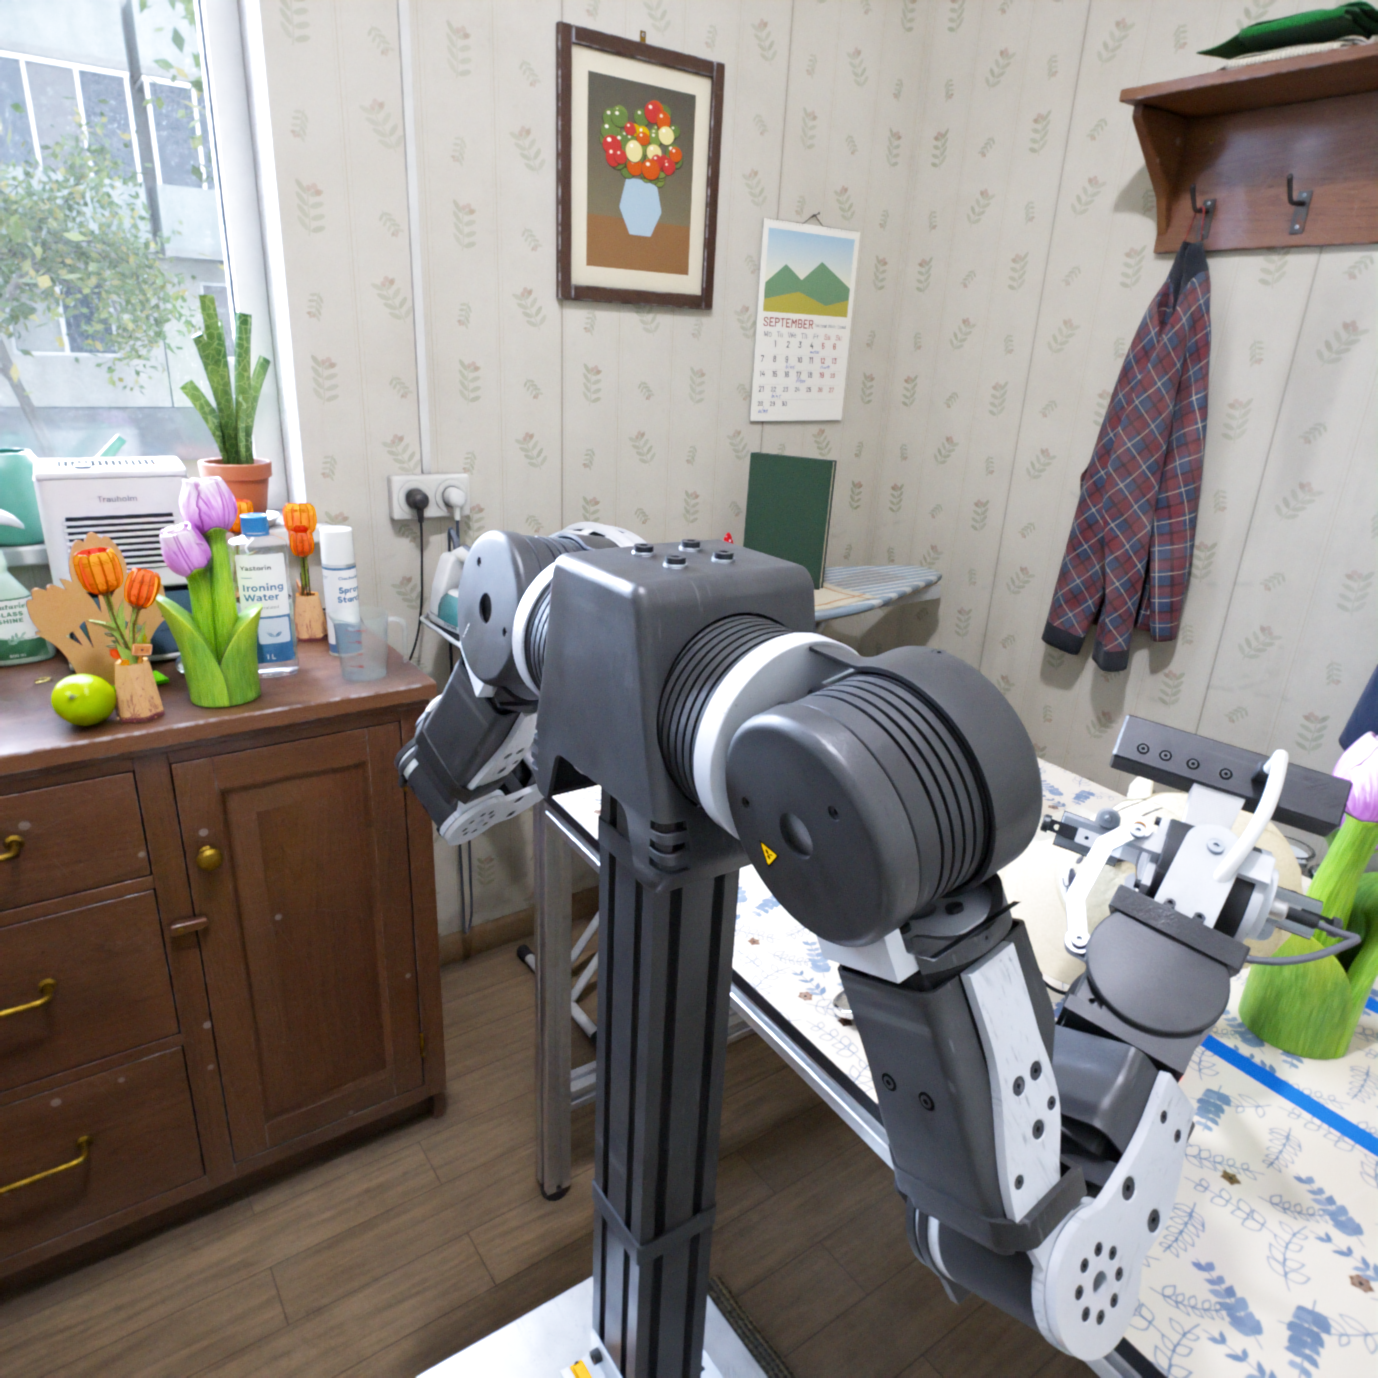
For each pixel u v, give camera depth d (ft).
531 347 5.913
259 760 4.257
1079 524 6.299
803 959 3.053
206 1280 4.600
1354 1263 2.100
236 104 4.967
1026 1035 1.253
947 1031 1.202
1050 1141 1.264
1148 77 5.739
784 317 6.932
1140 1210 1.329
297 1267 4.685
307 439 5.317
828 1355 4.394
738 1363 2.797
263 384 5.456
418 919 5.017
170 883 4.194
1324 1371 1.870
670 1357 2.183
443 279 5.475
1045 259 6.482
